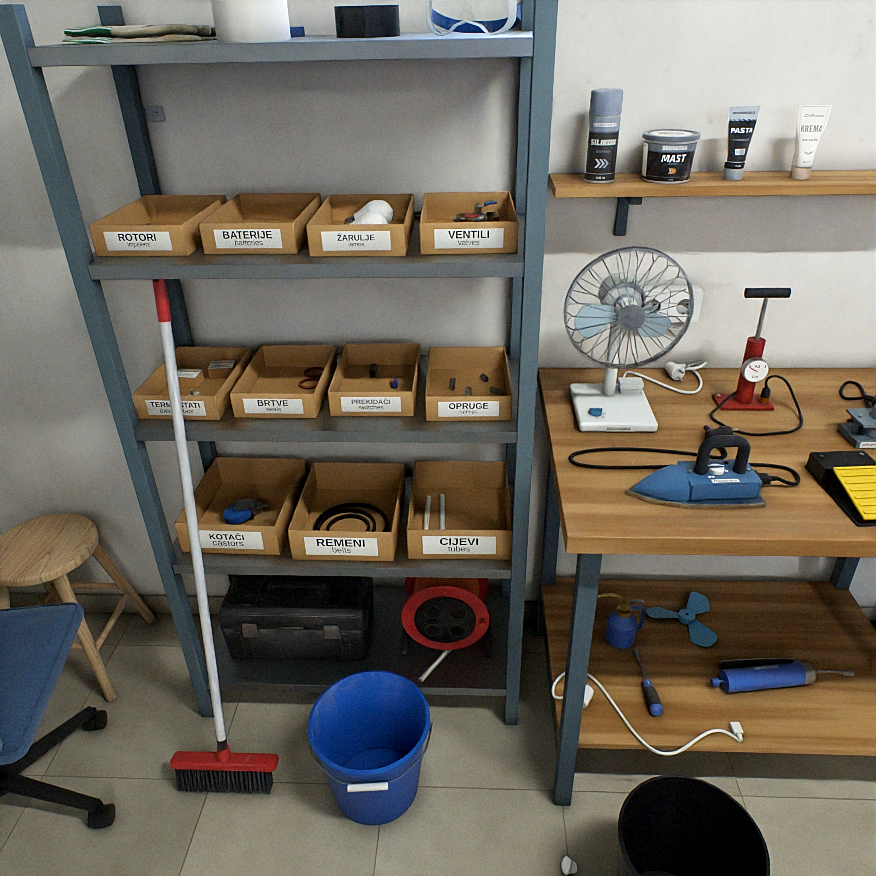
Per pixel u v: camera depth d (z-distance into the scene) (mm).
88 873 1649
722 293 1728
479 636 1948
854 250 1661
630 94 1512
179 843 1705
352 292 1768
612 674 1840
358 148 1592
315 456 2026
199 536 1732
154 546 1688
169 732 1970
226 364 1728
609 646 1920
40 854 1689
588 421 1551
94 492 2128
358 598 1953
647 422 1543
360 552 1707
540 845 1684
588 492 1365
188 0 1459
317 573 1716
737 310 1748
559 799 1753
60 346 1881
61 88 1555
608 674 1840
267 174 1630
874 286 1702
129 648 2236
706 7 1425
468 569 1689
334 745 1815
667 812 1533
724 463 1358
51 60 1162
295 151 1602
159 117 1573
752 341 1566
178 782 1802
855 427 1489
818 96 1499
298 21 1469
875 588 2187
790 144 1549
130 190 1662
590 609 1420
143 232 1358
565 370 1827
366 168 1614
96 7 1472
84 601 2352
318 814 1760
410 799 1750
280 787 1823
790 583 2115
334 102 1546
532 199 1237
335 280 1754
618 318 1429
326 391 1648
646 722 1714
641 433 1549
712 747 1656
